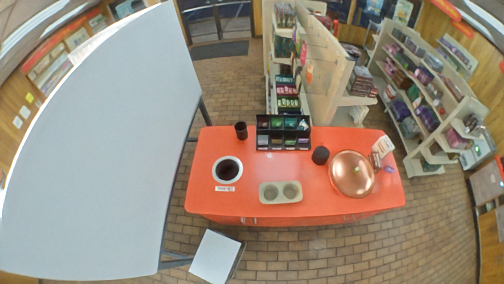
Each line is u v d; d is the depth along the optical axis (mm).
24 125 1152
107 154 466
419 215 1390
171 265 867
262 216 838
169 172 914
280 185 866
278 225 1404
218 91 2676
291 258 1419
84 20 1916
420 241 1223
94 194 399
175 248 1519
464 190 1330
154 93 723
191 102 1160
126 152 568
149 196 719
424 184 1574
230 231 1600
